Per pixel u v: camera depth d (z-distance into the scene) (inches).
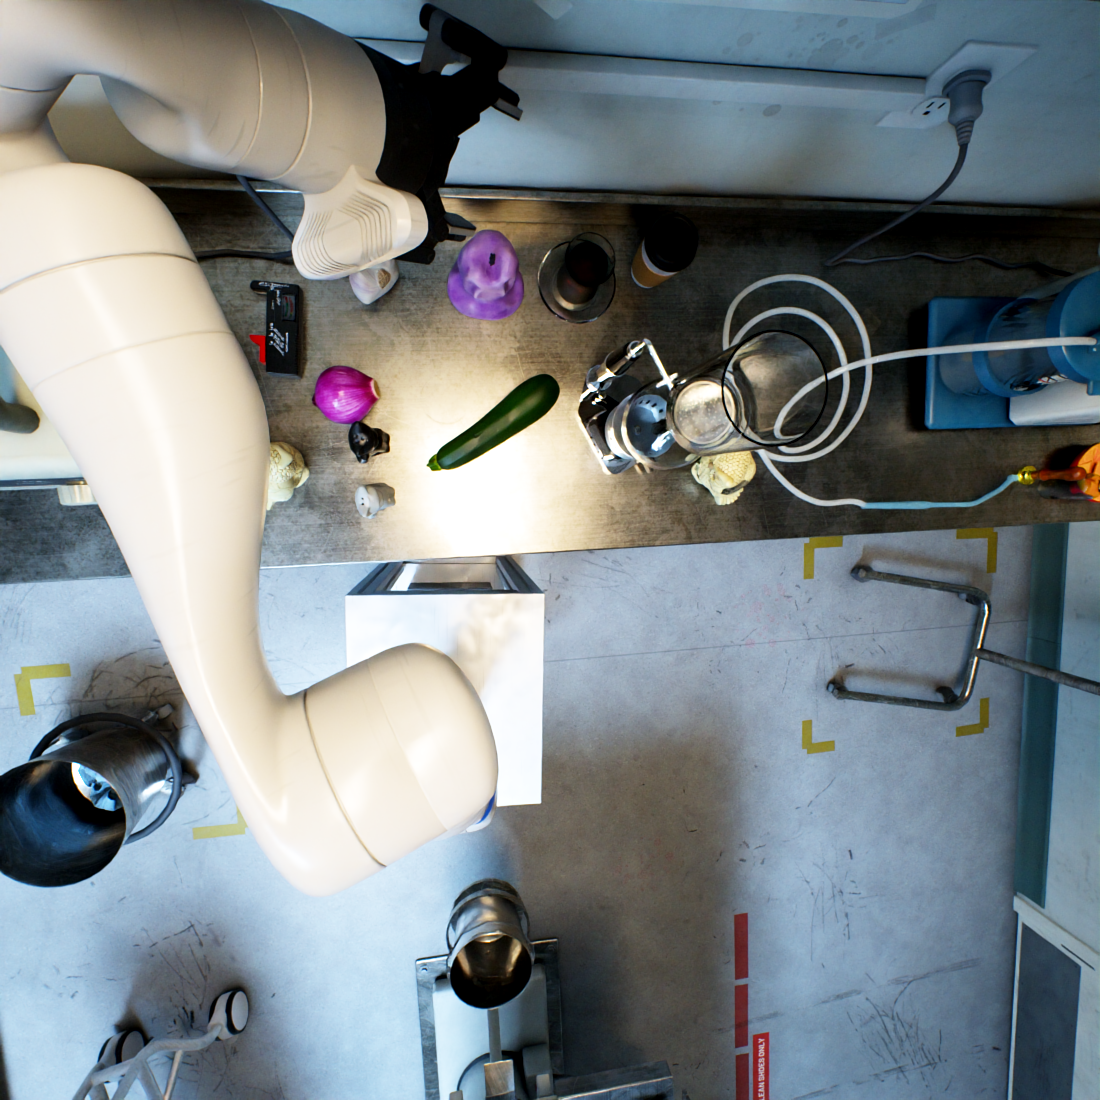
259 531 9.31
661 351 31.80
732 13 18.13
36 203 6.84
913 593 74.41
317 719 9.71
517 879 70.31
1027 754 79.16
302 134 10.69
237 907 65.45
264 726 9.28
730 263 31.85
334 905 67.16
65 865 51.61
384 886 67.84
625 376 31.23
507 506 31.43
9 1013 62.90
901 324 33.79
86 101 20.82
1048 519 36.78
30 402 17.83
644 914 73.50
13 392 17.73
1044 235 34.37
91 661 60.32
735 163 26.65
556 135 23.98
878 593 73.63
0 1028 62.93
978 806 79.61
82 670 60.28
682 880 73.81
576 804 70.43
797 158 26.45
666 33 18.82
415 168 13.28
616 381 31.18
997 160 27.34
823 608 72.67
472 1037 68.46
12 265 6.91
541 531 31.86
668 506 32.82
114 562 28.74
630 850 72.22
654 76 19.89
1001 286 34.51
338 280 28.91
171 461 7.84
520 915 55.74
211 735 8.76
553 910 71.50
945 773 78.19
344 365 29.38
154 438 7.69
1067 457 36.50
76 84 19.97
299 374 28.54
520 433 31.11
